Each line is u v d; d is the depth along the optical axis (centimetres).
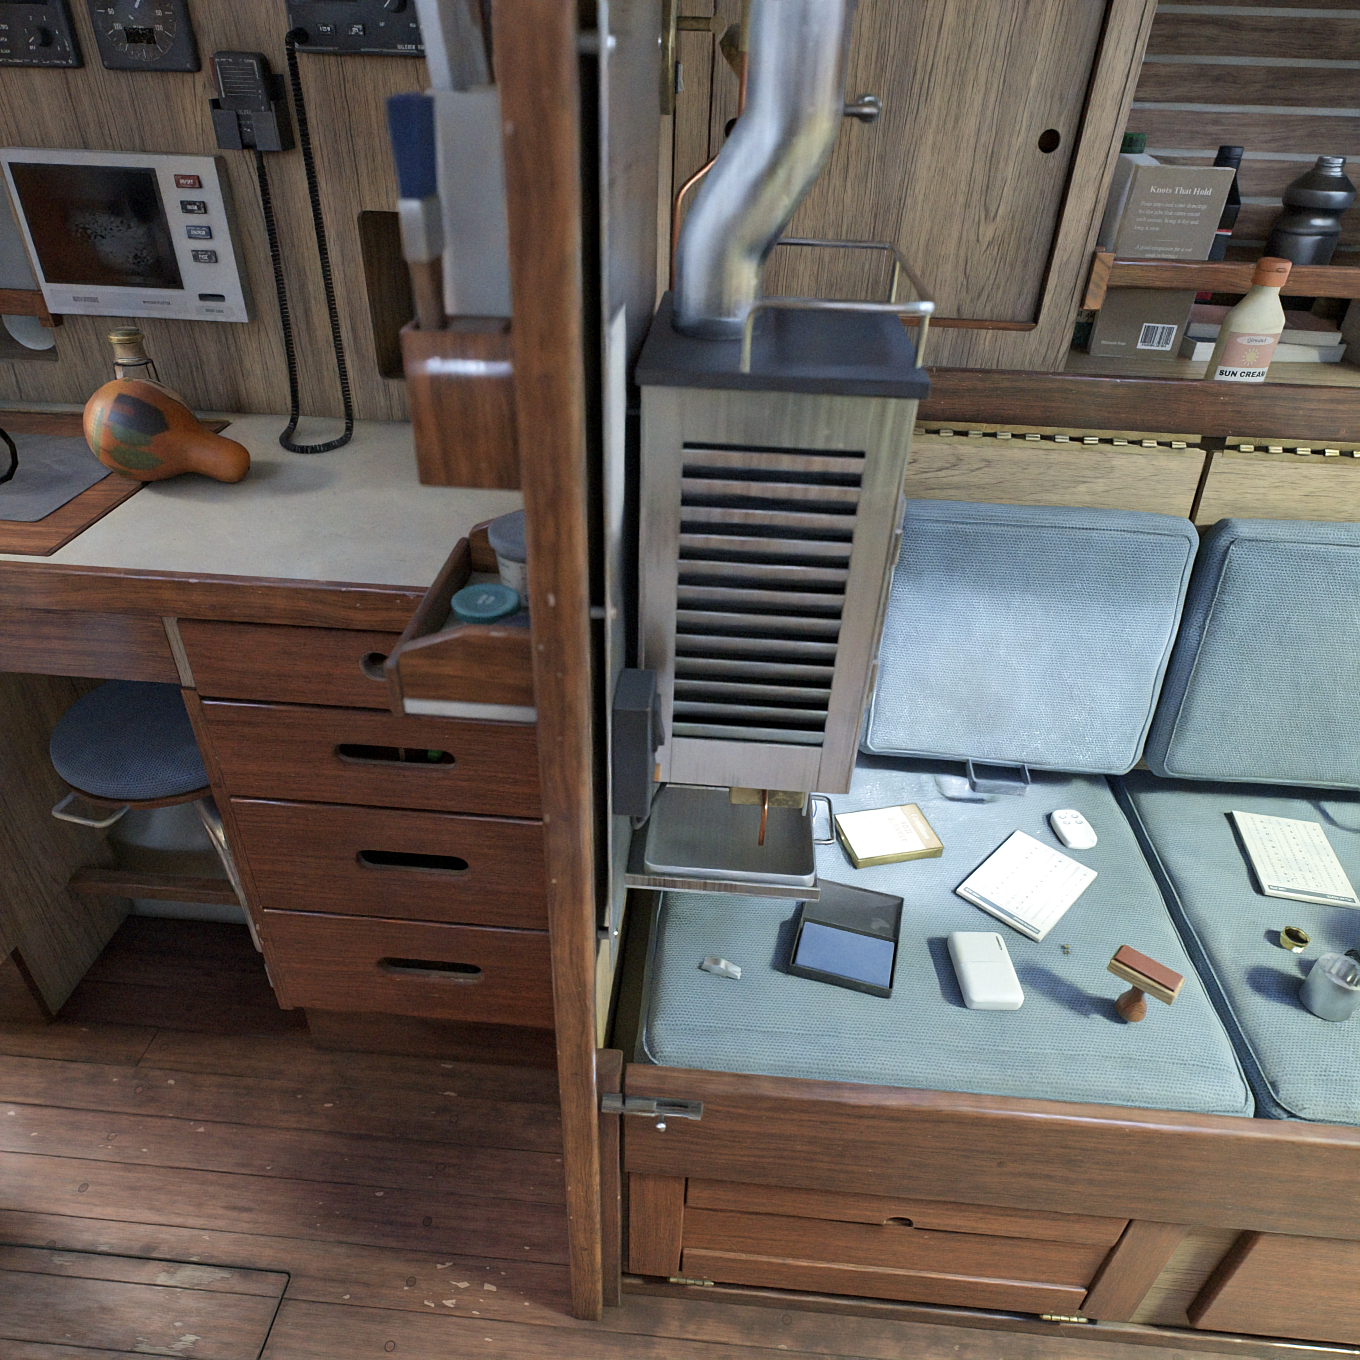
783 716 81.3
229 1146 131.5
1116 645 115.2
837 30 61.7
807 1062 95.1
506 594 75.0
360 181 116.9
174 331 129.0
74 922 150.7
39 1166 128.5
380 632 94.2
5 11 108.4
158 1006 149.8
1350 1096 93.3
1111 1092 93.4
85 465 117.2
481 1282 118.1
